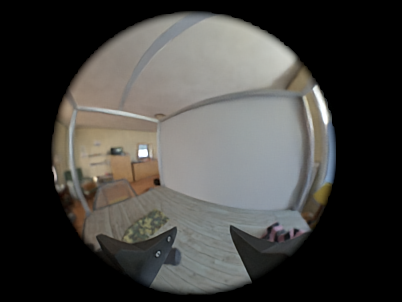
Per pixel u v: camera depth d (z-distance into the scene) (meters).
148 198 0.542
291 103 0.164
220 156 0.463
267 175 0.307
